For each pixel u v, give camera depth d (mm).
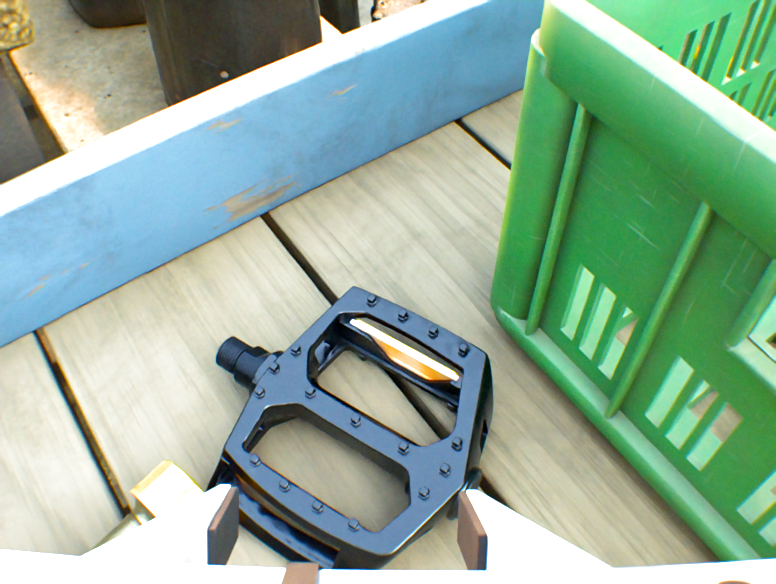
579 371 304
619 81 201
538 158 252
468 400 297
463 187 401
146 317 353
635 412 284
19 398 326
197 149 334
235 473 293
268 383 302
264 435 316
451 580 97
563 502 295
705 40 285
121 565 97
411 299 357
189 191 348
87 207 319
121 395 328
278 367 305
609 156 230
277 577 96
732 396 231
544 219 271
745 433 233
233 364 315
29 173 306
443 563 282
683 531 286
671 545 283
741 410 230
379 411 322
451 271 367
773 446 224
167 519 156
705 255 214
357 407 323
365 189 401
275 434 316
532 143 250
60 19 757
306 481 303
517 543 148
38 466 306
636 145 208
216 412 323
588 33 203
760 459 232
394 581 96
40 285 331
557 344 311
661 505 293
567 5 208
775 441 222
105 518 293
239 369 312
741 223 188
